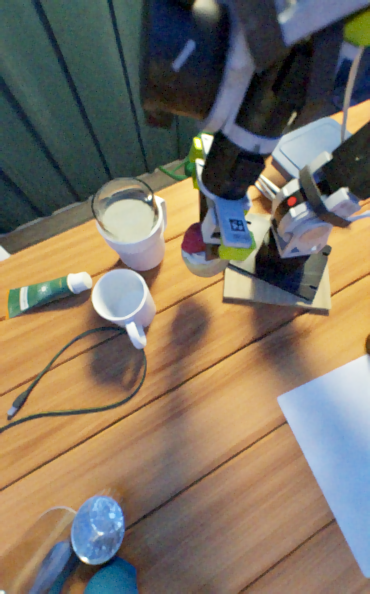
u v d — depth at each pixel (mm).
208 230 220
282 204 295
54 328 402
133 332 312
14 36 772
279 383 366
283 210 293
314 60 121
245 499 316
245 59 113
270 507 313
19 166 1112
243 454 335
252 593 284
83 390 367
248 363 377
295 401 355
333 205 248
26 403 361
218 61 124
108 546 285
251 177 186
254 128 161
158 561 295
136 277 336
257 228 441
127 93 1076
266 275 407
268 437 342
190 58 121
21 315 411
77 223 1396
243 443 339
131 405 358
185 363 378
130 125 1206
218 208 207
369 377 366
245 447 338
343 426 343
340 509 310
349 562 292
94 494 320
